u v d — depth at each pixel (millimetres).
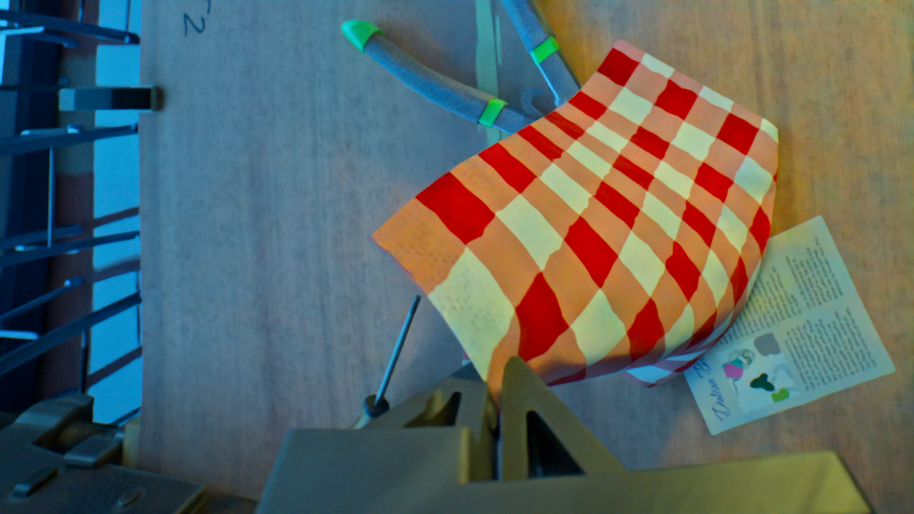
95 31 1688
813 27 307
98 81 1878
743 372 286
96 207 1797
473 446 74
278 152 391
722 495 63
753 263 255
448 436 74
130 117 1803
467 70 361
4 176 1743
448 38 367
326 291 365
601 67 329
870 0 300
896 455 260
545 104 344
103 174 1808
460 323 112
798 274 287
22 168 1794
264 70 404
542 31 330
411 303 347
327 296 364
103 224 1776
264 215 387
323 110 385
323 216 373
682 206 244
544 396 105
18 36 1839
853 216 285
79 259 1788
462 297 118
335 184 374
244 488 359
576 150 239
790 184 297
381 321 350
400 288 350
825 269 284
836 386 272
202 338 388
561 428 97
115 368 1672
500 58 355
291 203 382
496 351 111
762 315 288
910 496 256
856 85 295
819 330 279
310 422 353
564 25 348
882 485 260
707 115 309
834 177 291
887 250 276
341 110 381
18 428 436
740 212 267
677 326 188
